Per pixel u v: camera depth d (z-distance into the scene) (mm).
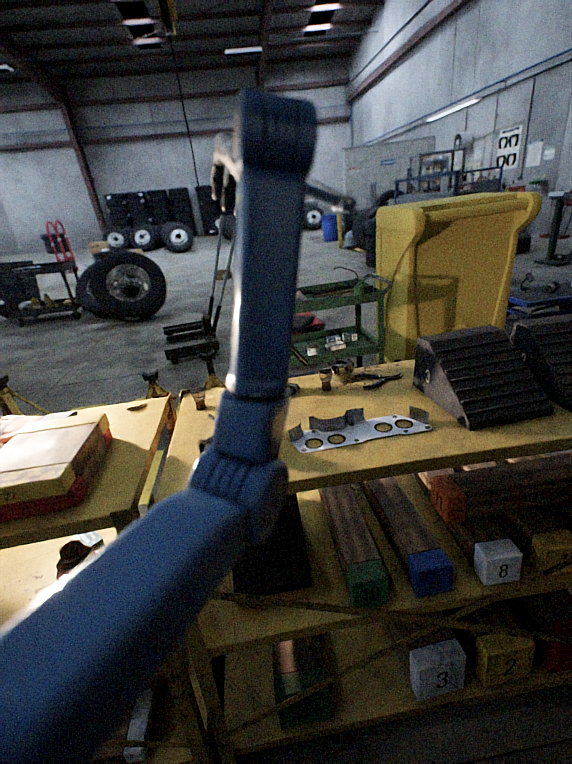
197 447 876
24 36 15167
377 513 1190
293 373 3535
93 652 278
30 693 251
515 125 9476
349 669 1013
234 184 685
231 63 19150
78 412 1157
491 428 871
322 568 1075
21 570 1192
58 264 6541
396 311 3010
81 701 260
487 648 1109
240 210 430
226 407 497
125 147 20292
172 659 911
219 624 970
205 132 20304
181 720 996
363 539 1038
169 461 880
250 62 19229
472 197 2744
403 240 2667
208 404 1113
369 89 17908
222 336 4771
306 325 3588
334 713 1128
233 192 694
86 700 264
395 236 2788
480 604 981
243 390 482
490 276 2825
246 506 471
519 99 9260
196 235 21736
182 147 20585
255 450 488
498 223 2680
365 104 18611
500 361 942
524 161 9334
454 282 2805
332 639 1301
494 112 10120
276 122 396
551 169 8618
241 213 426
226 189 690
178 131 20119
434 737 1157
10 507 754
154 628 322
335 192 480
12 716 238
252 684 1212
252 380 480
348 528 1075
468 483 1064
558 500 1083
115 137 19711
